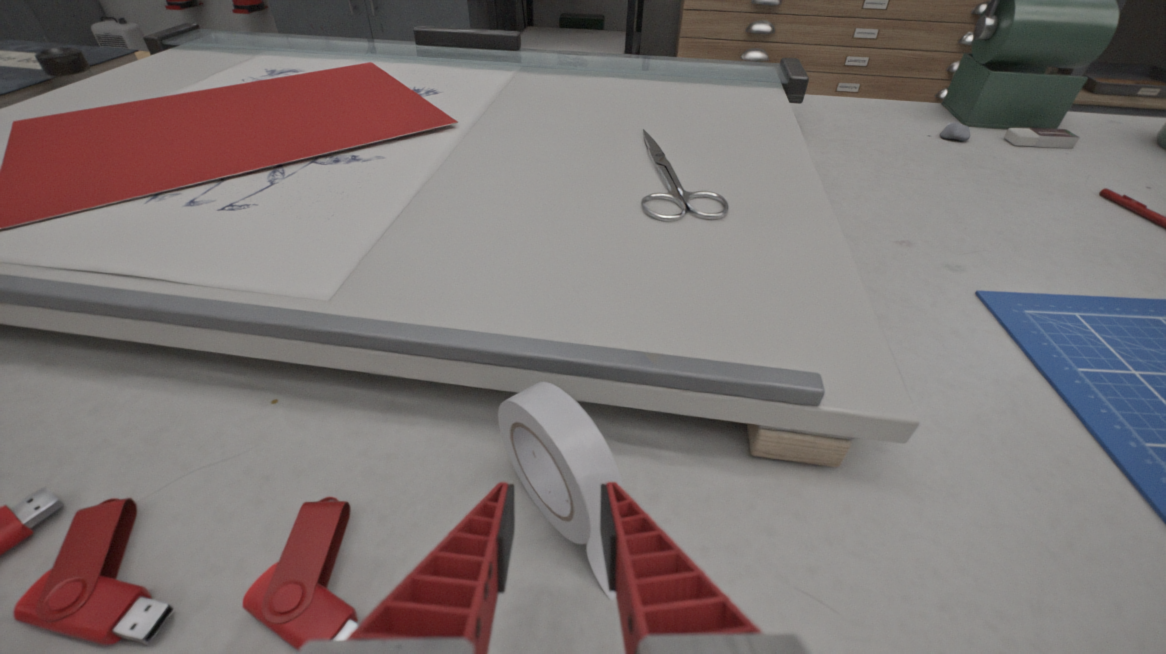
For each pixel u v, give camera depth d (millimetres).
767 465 248
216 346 258
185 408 269
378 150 407
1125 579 211
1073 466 250
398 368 246
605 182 373
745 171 389
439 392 279
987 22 538
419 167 386
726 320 262
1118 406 275
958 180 478
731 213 342
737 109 487
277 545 216
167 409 268
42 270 285
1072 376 291
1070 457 254
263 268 288
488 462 247
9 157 384
